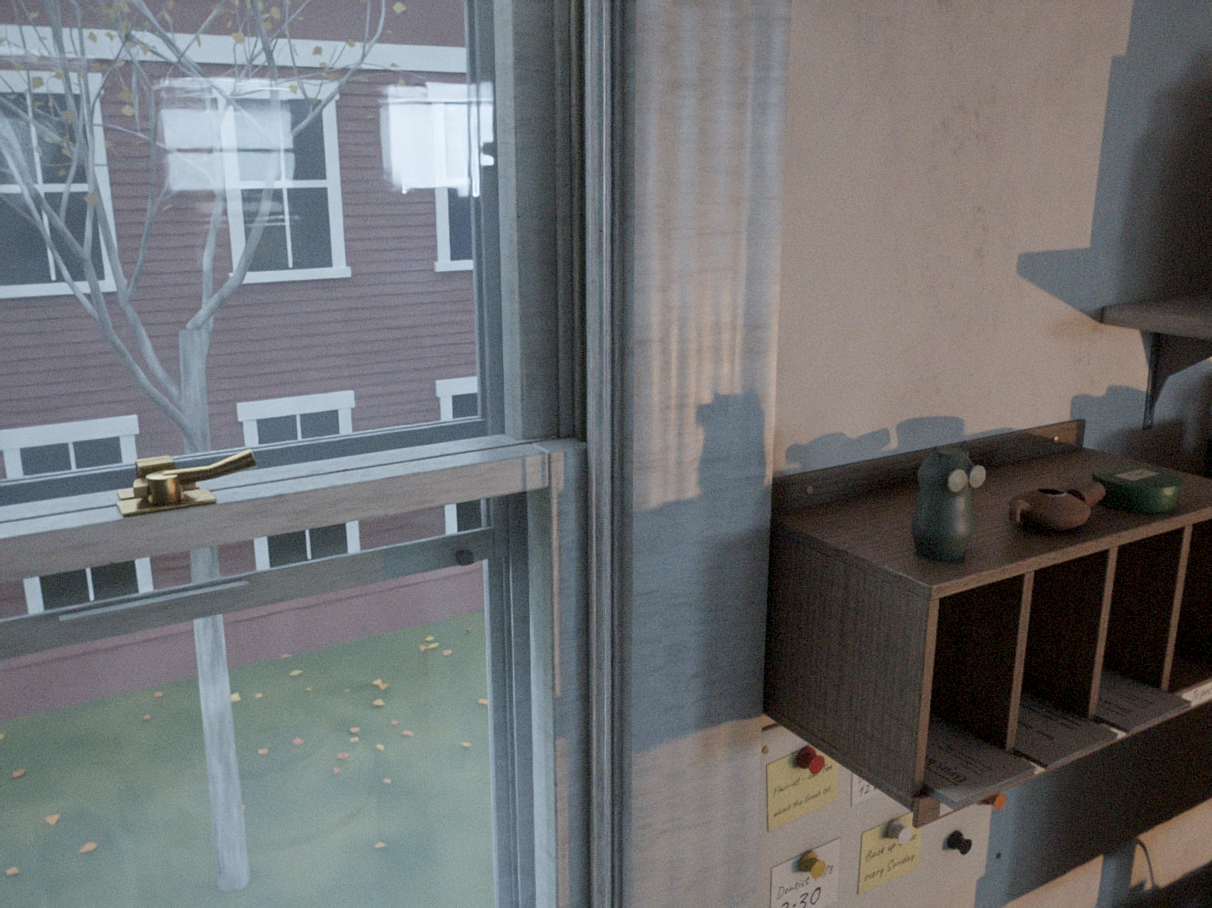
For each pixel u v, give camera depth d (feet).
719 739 3.234
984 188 3.358
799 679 3.134
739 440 3.012
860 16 2.955
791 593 3.109
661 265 2.732
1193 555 3.555
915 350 3.364
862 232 3.139
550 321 2.967
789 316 3.069
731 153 2.770
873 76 3.027
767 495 3.094
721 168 2.772
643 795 3.117
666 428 2.871
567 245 2.903
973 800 2.783
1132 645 3.395
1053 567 3.181
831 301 3.138
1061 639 3.193
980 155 3.315
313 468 2.757
